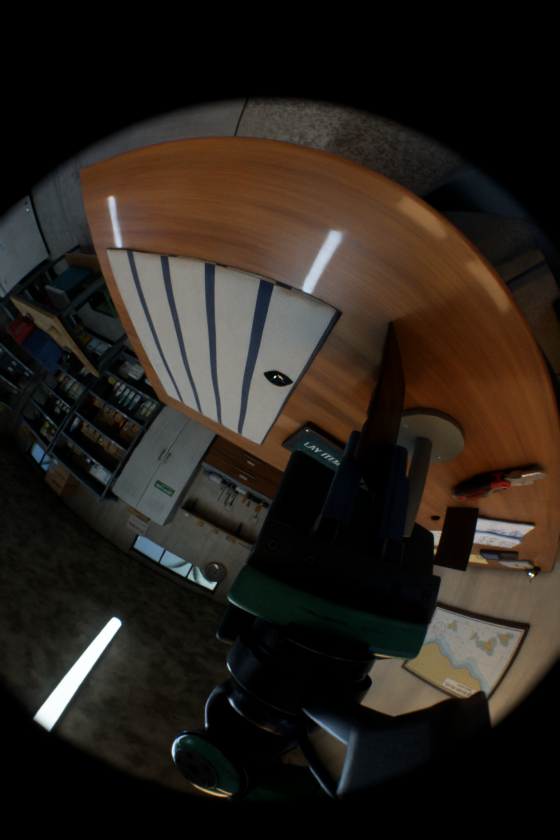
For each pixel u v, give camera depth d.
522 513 0.165
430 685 0.334
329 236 0.080
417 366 0.135
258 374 0.256
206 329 0.214
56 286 0.751
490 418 0.120
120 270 0.149
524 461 0.115
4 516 0.804
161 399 0.575
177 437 2.377
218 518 2.698
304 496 0.173
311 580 0.060
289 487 0.171
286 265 0.113
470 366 0.102
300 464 0.188
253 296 0.148
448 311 0.082
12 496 1.102
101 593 1.204
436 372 0.128
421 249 0.059
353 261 0.090
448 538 0.268
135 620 1.182
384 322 0.120
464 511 0.265
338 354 0.172
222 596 2.444
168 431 2.351
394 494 0.083
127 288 0.179
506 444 0.123
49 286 0.722
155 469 2.217
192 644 1.285
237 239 0.102
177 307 0.193
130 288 0.178
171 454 2.305
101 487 2.256
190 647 1.228
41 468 2.090
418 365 0.134
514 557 0.289
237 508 2.795
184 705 0.551
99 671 0.459
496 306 0.053
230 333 0.205
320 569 0.062
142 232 0.100
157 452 2.264
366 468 0.086
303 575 0.061
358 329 0.138
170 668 0.856
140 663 0.748
